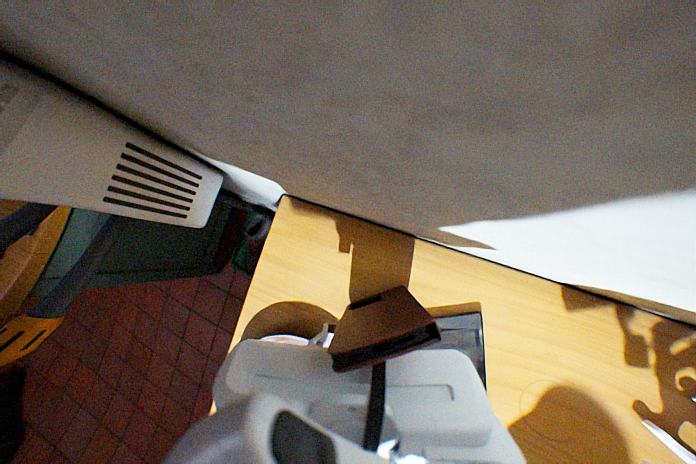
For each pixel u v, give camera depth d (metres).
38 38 0.080
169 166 0.231
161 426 1.050
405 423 0.111
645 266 0.094
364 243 0.303
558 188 0.060
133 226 0.639
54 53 0.089
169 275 0.826
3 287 0.387
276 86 0.065
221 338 1.092
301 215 0.324
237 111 0.093
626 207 0.054
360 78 0.051
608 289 0.184
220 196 1.006
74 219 0.462
